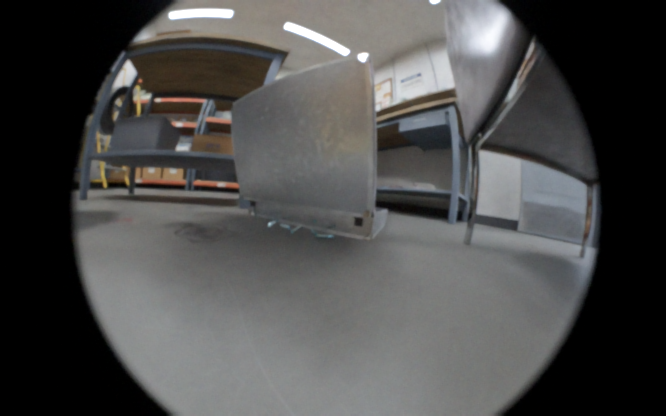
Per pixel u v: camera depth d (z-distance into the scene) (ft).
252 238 0.799
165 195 2.241
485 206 3.491
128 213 0.544
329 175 0.945
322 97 0.767
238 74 2.042
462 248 0.953
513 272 0.436
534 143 0.495
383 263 0.672
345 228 1.120
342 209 0.996
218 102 5.377
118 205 0.595
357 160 0.839
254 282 0.399
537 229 1.734
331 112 0.786
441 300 0.363
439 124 2.937
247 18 2.828
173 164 1.861
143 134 0.998
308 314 0.311
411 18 2.827
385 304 0.369
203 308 0.226
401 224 2.074
